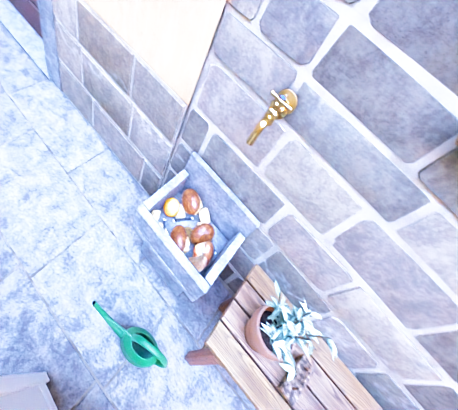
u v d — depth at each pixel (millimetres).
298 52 651
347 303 922
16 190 1367
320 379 924
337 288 931
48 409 838
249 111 841
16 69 1760
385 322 841
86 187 1502
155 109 1157
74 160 1561
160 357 981
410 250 688
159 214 1113
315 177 786
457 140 490
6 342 1057
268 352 780
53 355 1088
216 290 1452
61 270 1255
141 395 1119
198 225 1114
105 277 1303
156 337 1246
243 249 1214
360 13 532
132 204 1543
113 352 1162
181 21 850
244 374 854
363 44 552
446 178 553
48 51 1626
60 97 1758
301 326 784
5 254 1210
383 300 818
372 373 1000
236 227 1119
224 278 1458
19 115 1592
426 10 457
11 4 2043
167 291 1365
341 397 916
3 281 1156
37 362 1059
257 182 960
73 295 1220
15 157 1453
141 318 1265
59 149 1565
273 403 839
